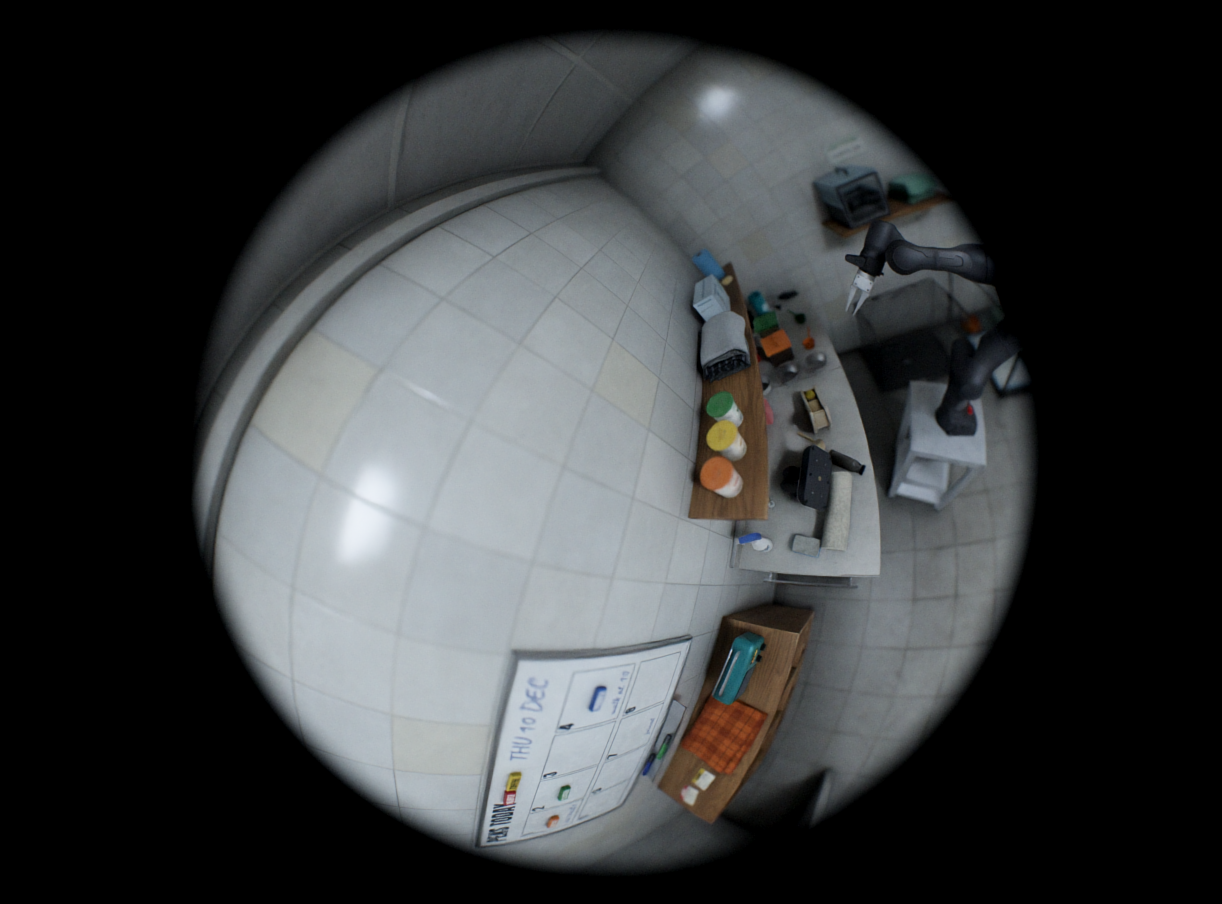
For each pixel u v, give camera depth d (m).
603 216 0.733
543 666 0.325
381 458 0.251
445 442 0.322
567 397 0.486
